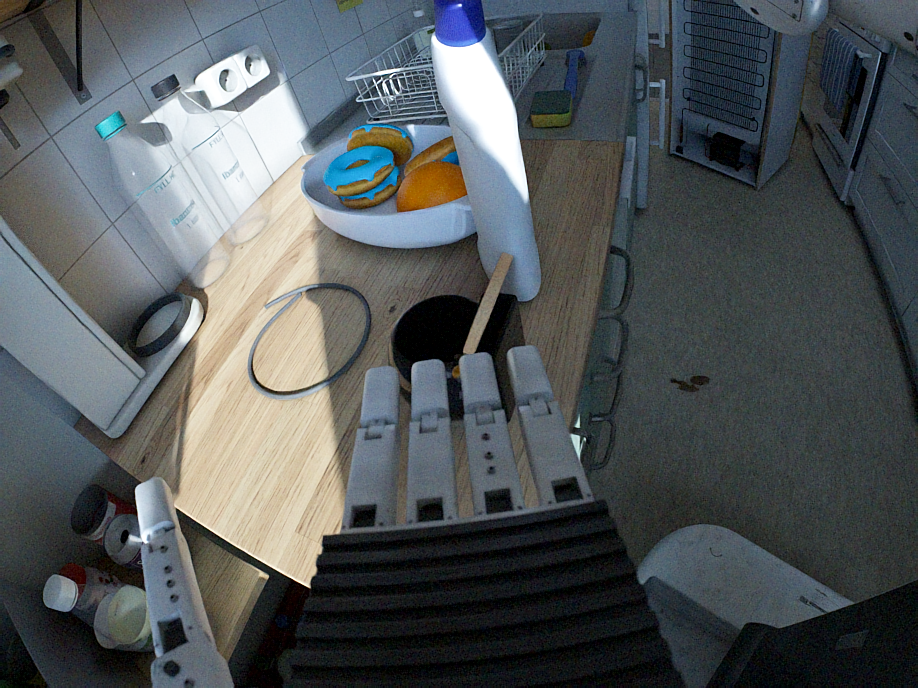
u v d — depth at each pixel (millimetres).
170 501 142
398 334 364
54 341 354
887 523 819
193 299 544
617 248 581
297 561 308
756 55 1401
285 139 775
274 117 736
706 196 1843
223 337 505
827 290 1351
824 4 149
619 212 877
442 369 183
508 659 69
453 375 297
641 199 1776
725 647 651
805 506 941
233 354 480
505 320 308
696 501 1054
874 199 1283
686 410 1233
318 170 627
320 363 438
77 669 295
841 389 1107
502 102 290
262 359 462
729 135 1876
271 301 518
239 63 590
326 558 97
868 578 758
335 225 530
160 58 497
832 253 1452
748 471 1058
